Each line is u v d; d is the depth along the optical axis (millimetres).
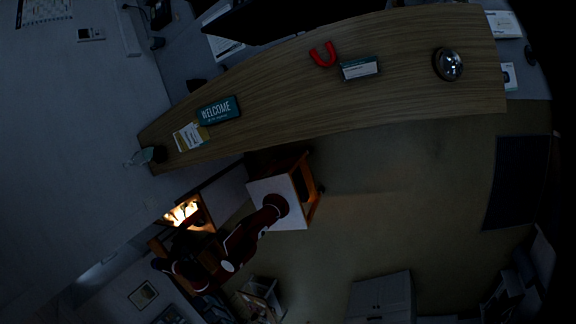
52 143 649
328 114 440
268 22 405
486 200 662
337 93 400
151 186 1124
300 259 2273
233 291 3932
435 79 228
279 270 2622
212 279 1019
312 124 479
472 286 843
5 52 300
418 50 222
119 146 964
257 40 540
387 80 309
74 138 748
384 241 1493
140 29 1007
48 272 571
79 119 764
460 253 944
